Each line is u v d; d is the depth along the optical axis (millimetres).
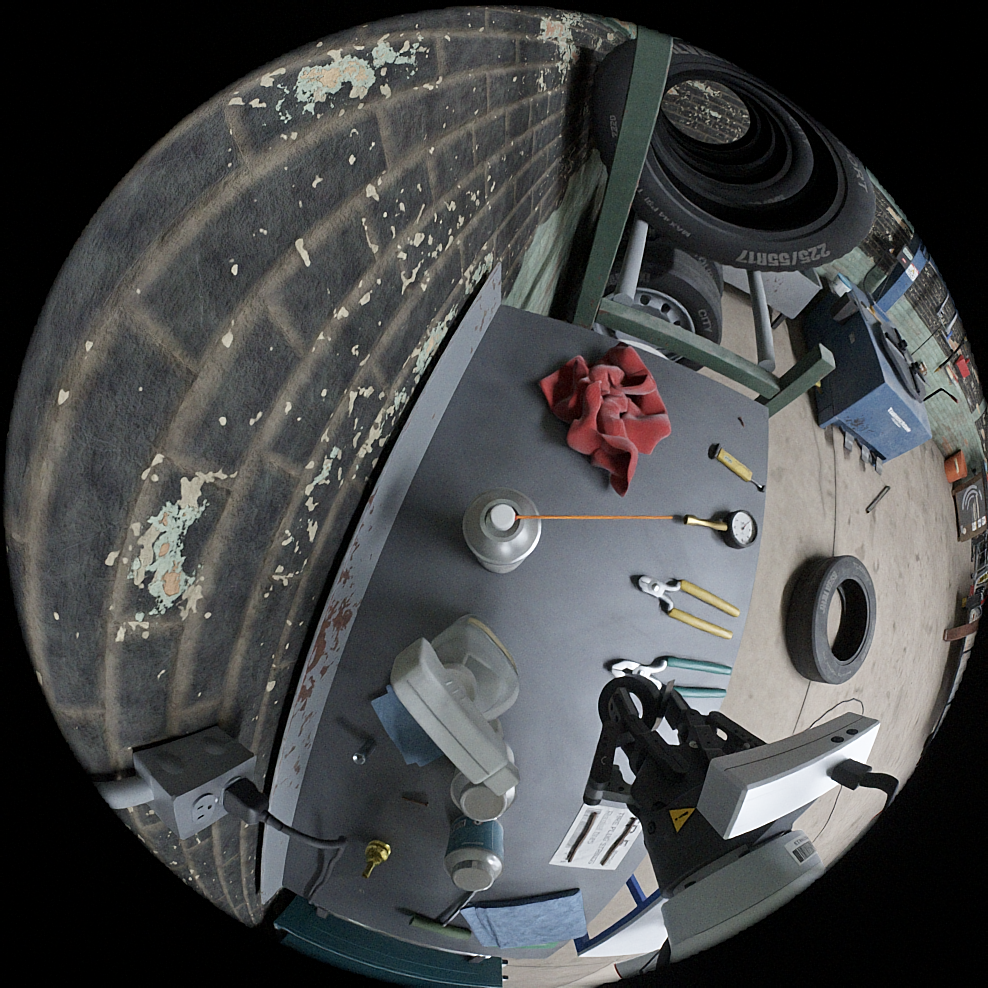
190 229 82
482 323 486
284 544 256
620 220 365
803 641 1075
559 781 348
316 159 119
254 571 225
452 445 465
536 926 247
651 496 447
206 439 149
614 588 415
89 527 82
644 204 550
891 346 911
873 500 1383
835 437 1488
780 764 69
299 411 224
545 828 327
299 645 320
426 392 389
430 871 301
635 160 269
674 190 492
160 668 134
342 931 233
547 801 340
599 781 147
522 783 348
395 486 401
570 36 180
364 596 411
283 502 240
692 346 531
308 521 282
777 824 62
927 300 668
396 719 359
